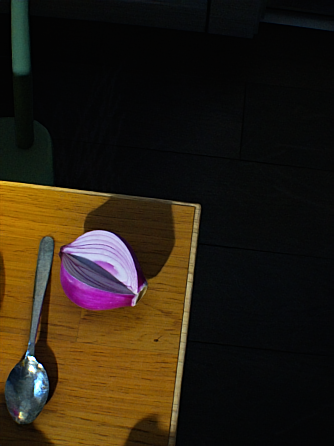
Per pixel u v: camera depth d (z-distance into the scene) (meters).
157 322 0.810
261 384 1.554
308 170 1.763
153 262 0.838
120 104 1.823
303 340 1.595
